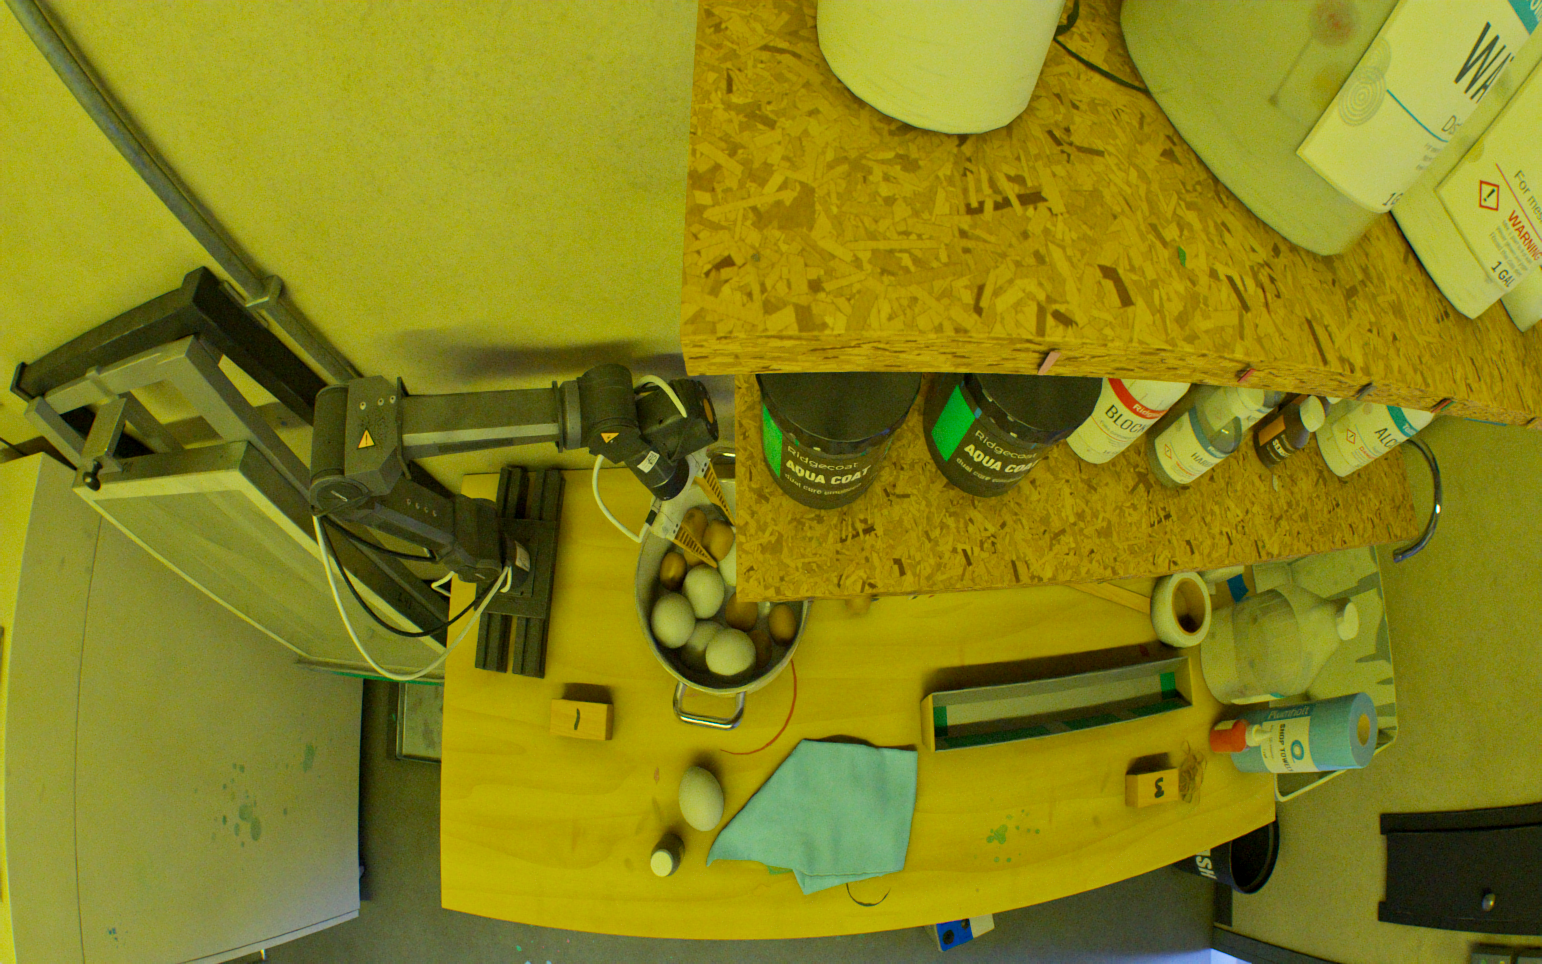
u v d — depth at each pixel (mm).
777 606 820
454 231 451
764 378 373
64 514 561
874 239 160
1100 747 789
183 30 211
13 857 323
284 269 446
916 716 814
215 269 417
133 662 721
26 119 170
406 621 922
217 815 903
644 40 321
